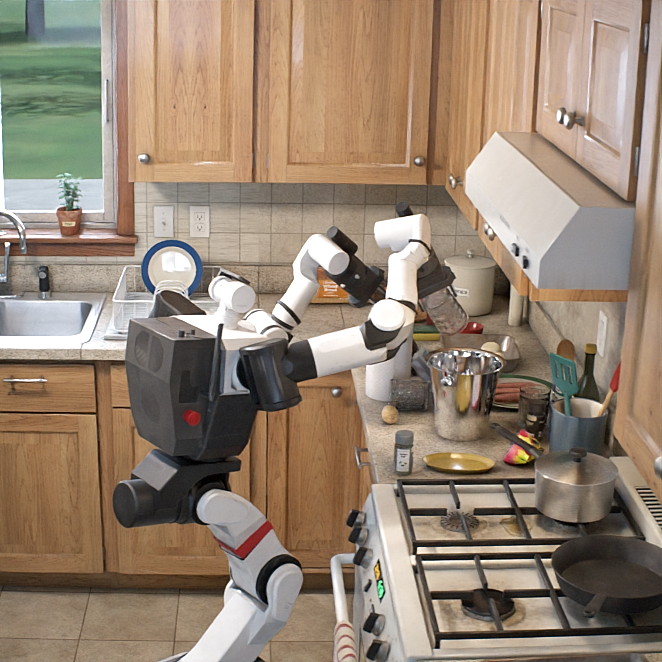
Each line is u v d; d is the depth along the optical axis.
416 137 4.031
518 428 3.344
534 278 2.088
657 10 1.869
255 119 4.004
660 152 1.885
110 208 4.477
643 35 1.965
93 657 3.848
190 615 4.116
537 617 2.441
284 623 3.260
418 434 3.291
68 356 3.870
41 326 4.344
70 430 3.979
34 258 4.407
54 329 4.349
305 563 4.195
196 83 3.939
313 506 4.131
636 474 2.901
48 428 3.972
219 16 3.877
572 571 2.526
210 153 4.013
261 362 2.790
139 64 3.908
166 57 3.909
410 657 2.276
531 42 2.759
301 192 4.389
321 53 3.931
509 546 2.727
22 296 4.351
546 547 2.724
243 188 4.373
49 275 4.417
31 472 4.018
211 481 3.034
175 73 3.925
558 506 2.743
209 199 4.378
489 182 2.559
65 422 3.969
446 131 4.050
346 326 4.143
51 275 4.417
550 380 3.702
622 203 2.067
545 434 3.308
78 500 4.065
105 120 4.346
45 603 4.147
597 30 2.243
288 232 4.431
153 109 3.955
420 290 3.099
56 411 3.956
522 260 2.156
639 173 1.977
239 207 4.393
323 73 3.951
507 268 3.040
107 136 4.396
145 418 2.957
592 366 3.178
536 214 2.192
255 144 4.030
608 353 3.287
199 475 2.981
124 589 4.262
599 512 2.748
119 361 3.937
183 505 2.981
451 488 2.917
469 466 3.089
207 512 2.997
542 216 2.158
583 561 2.566
